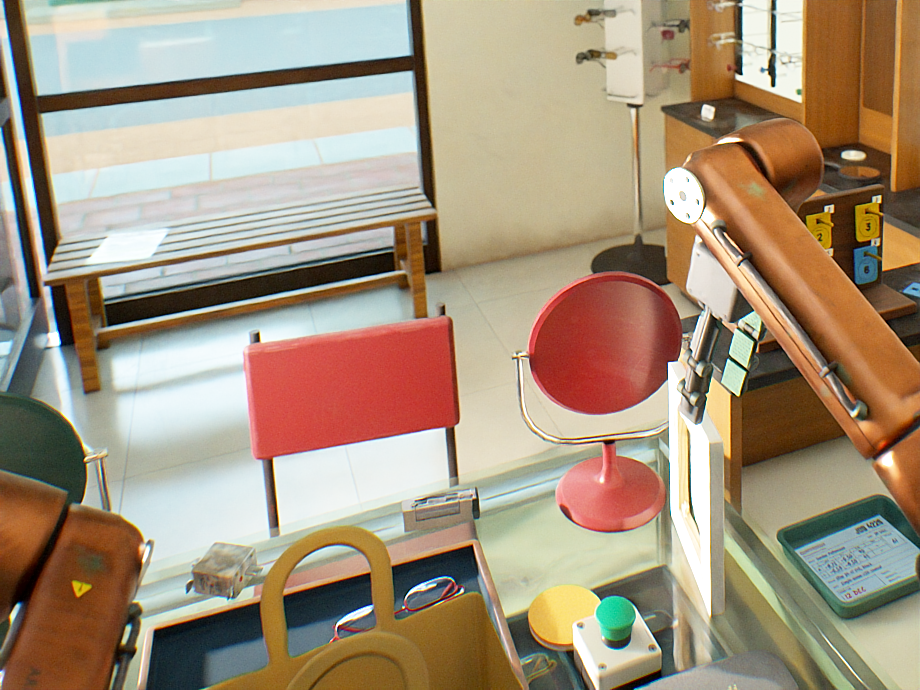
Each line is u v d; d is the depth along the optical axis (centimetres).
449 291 366.1
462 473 254.4
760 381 117.9
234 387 302.3
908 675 100.7
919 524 59.5
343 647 56.5
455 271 384.4
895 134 238.8
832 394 65.5
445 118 373.2
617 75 360.1
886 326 67.6
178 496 249.4
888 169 259.0
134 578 59.3
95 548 58.7
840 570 114.8
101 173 535.5
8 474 60.0
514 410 283.3
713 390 121.9
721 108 330.9
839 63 277.2
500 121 382.4
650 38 357.0
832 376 64.5
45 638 51.6
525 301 355.1
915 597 111.2
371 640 57.3
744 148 77.4
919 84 238.1
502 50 377.3
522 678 83.6
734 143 77.5
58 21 1151.5
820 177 79.6
